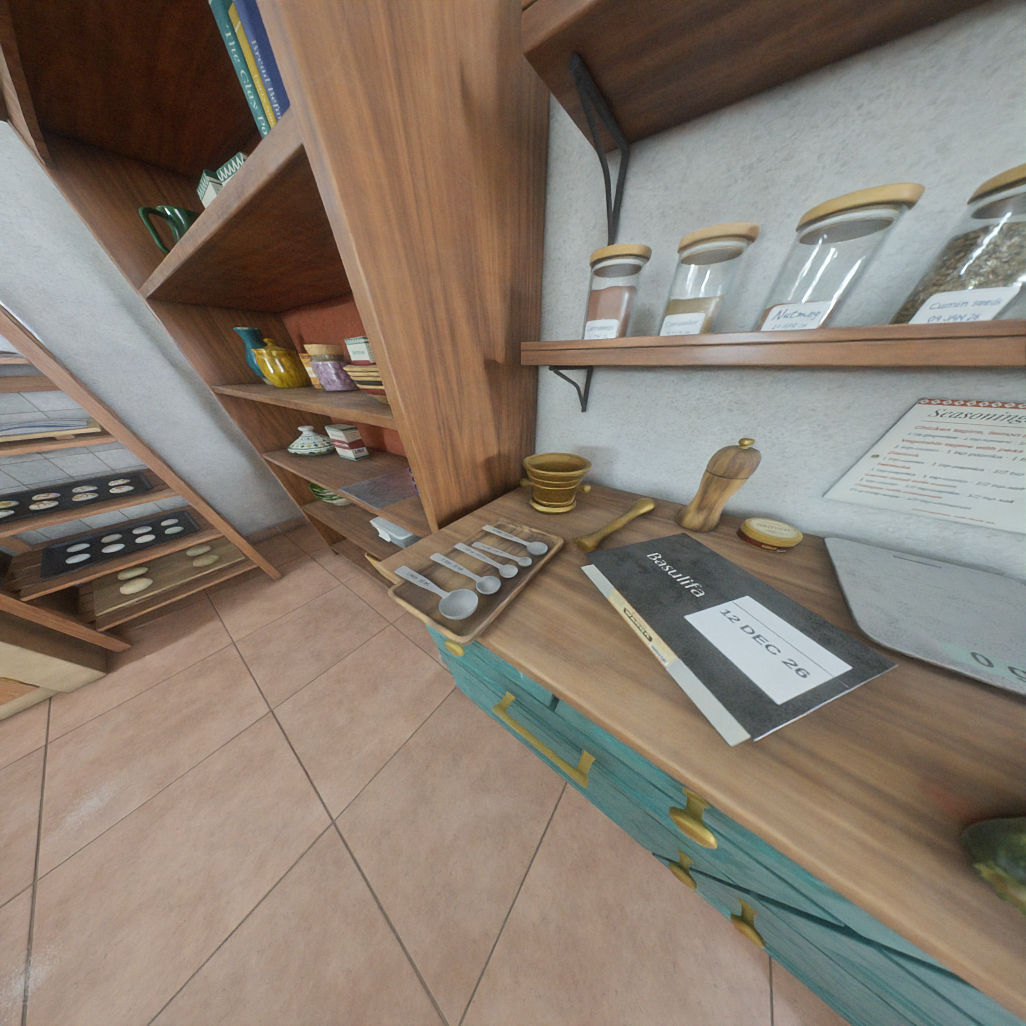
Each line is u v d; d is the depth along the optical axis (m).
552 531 0.433
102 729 0.784
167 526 1.130
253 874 0.560
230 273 0.520
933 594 0.295
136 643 1.023
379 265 0.258
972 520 0.321
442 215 0.282
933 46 0.203
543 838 0.601
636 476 0.537
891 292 0.269
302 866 0.569
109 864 0.573
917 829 0.157
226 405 0.925
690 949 0.487
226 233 0.359
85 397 0.733
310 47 0.180
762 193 0.278
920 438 0.308
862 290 0.278
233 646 1.011
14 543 0.980
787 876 0.213
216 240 0.379
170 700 0.850
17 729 0.785
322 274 0.529
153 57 0.428
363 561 1.317
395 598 0.295
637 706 0.213
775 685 0.200
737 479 0.359
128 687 0.885
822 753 0.187
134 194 0.658
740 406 0.385
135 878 0.557
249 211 0.307
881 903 0.136
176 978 0.466
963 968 0.123
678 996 0.451
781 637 0.234
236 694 0.865
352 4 0.186
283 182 0.258
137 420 1.099
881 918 0.139
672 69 0.228
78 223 0.858
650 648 0.252
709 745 0.191
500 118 0.287
